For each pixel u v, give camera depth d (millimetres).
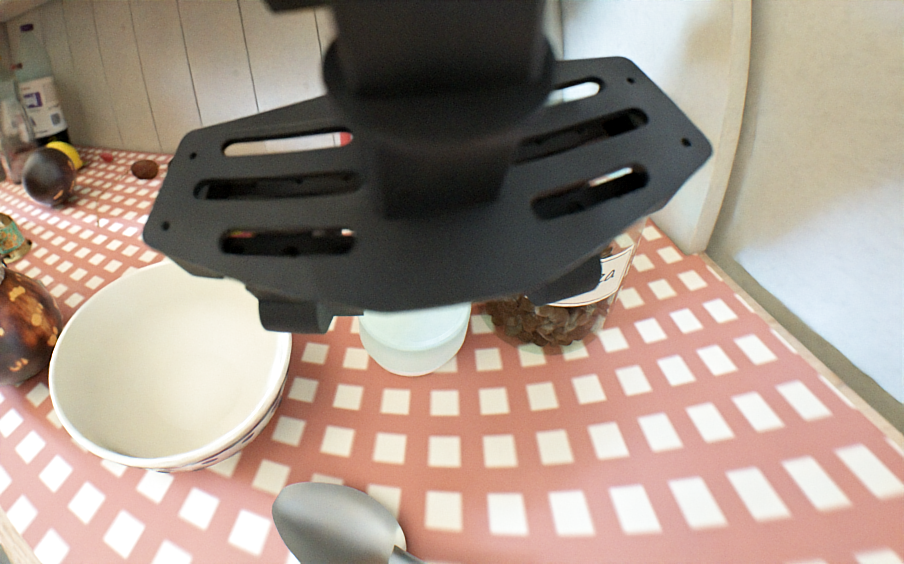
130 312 170
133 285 180
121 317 164
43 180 379
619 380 68
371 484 70
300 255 72
